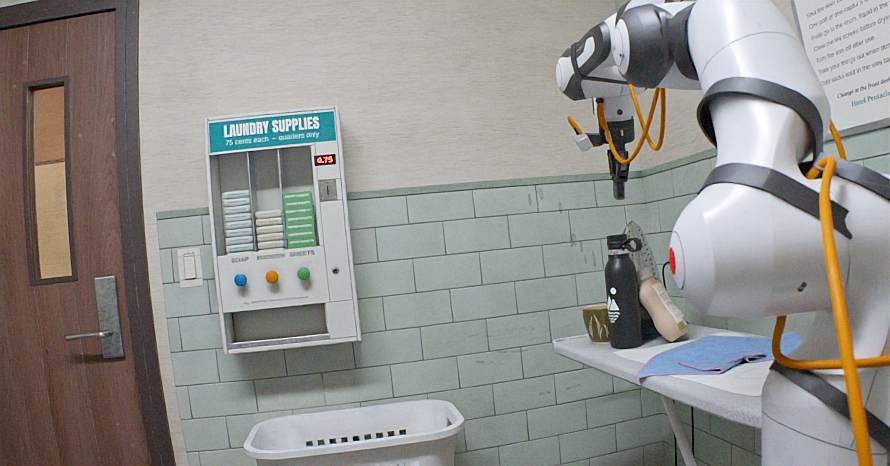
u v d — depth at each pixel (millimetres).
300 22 1655
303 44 1655
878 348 362
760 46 453
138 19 1562
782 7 1095
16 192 1494
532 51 1777
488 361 1719
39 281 1499
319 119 1529
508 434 1724
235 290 1479
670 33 562
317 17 1664
